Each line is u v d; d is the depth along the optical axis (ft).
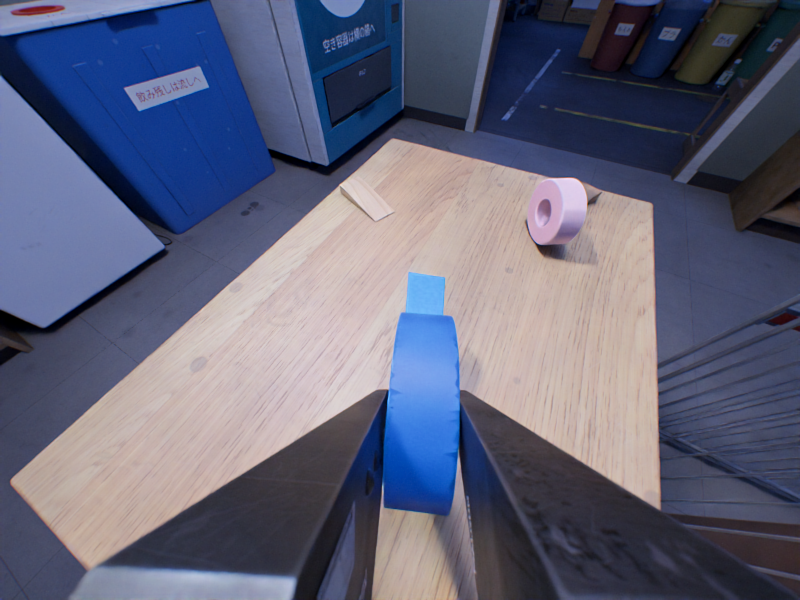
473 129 6.157
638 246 1.043
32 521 2.257
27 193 2.655
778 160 4.086
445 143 5.929
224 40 3.753
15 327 3.324
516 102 7.187
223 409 0.702
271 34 3.662
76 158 2.839
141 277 3.774
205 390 0.730
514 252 1.025
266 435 0.667
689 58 7.689
